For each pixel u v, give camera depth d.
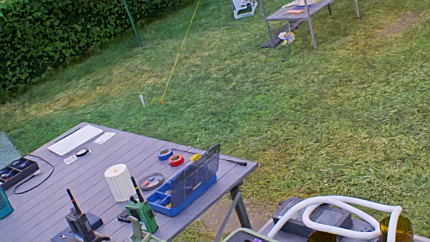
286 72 4.280
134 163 2.007
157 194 1.721
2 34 5.404
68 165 2.158
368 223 1.530
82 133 2.391
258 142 3.389
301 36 4.932
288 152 3.188
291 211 1.556
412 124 3.064
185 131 3.843
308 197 2.742
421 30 4.249
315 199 1.563
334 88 3.775
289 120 3.544
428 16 4.461
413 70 3.643
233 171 1.753
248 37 5.344
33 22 5.707
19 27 5.621
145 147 2.101
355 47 4.329
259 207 2.784
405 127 3.065
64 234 1.662
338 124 3.294
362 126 3.210
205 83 4.530
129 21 6.520
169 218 1.619
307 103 3.669
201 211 1.610
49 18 5.830
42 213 1.870
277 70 4.359
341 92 3.689
